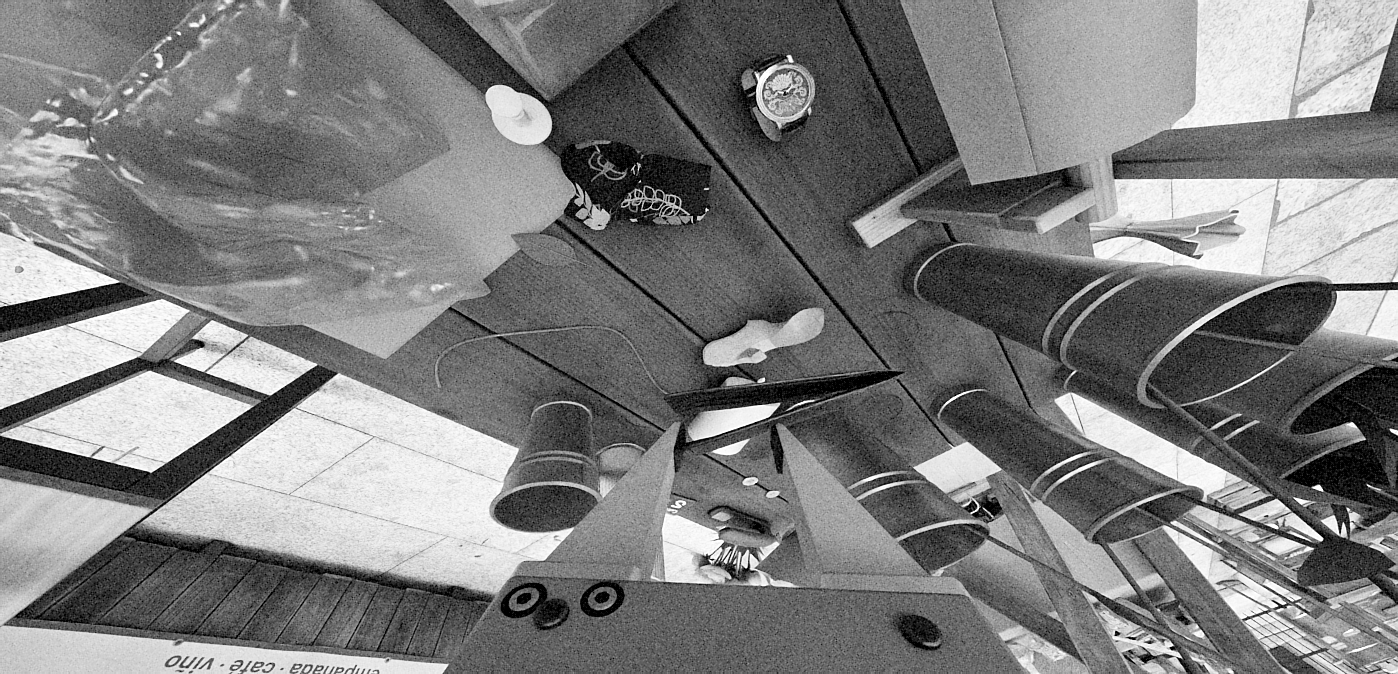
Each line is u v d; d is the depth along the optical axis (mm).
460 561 1767
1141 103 204
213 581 1317
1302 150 192
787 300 443
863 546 110
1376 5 1042
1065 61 195
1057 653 1538
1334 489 390
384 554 1638
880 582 94
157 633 1152
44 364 962
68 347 949
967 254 389
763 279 421
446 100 284
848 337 493
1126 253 1402
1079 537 1530
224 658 1207
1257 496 2912
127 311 927
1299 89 1147
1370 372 345
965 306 376
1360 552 170
